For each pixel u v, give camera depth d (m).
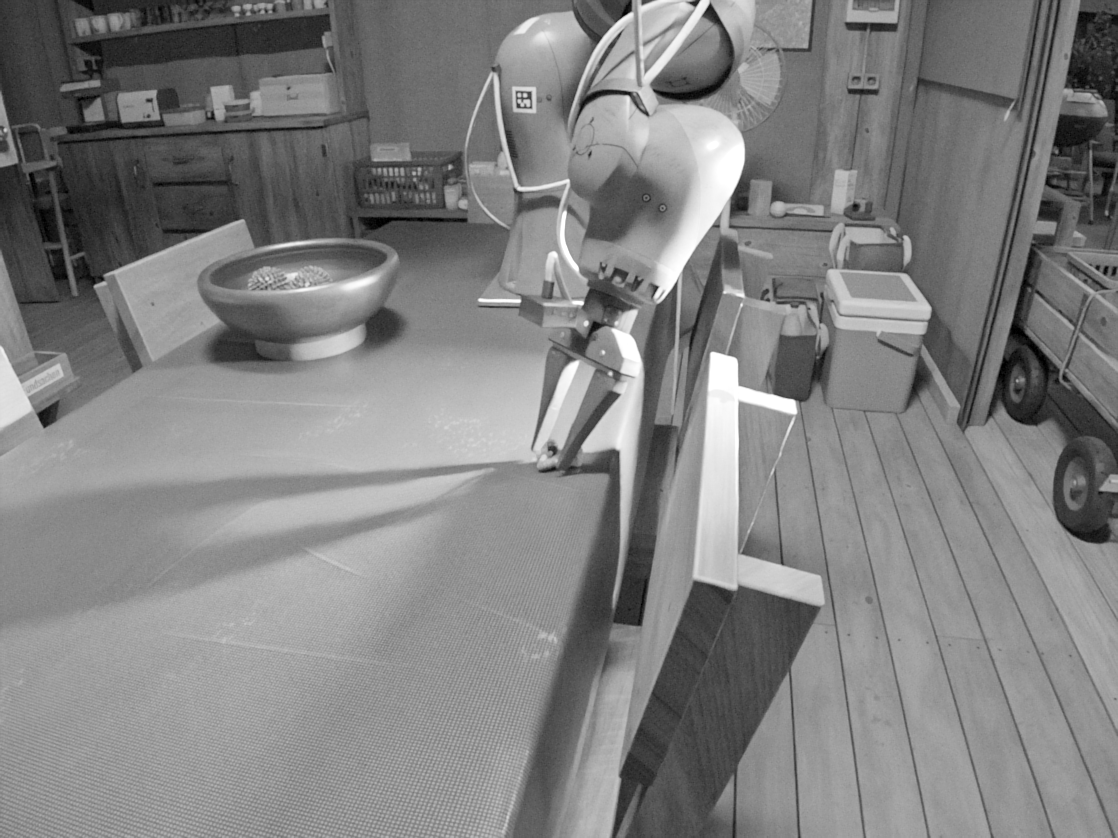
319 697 0.508
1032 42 1.920
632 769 0.567
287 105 3.511
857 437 2.360
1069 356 2.000
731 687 0.543
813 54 3.231
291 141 3.422
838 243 2.968
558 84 1.092
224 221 3.702
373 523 0.696
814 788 1.249
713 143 0.672
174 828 0.412
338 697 0.508
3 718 0.482
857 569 1.778
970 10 2.398
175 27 3.500
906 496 2.051
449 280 1.388
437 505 0.721
